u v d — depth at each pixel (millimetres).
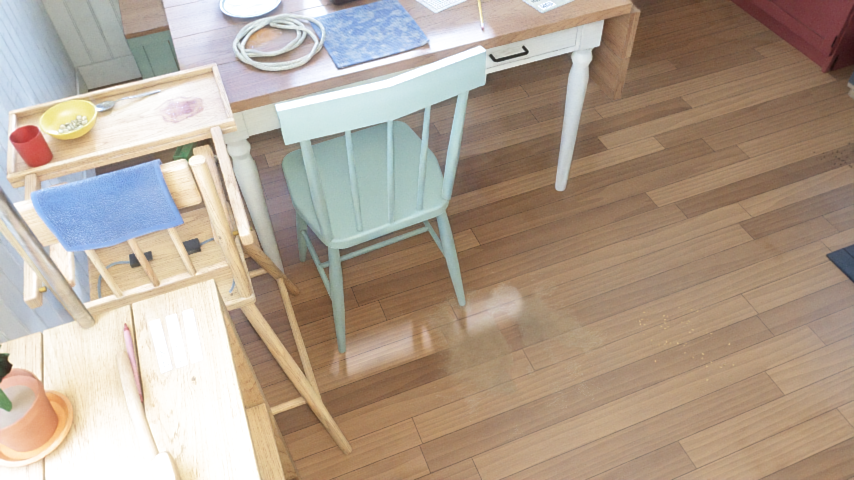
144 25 2391
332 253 1757
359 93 1316
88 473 900
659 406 1870
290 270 2227
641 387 1910
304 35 1773
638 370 1945
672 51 2987
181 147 2597
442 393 1915
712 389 1899
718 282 2144
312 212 1761
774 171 2469
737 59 2933
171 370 1001
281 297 2155
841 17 2672
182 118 1517
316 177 1474
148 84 1593
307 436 1841
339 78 1670
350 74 1674
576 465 1766
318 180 1487
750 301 2093
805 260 2193
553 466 1766
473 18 1820
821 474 1732
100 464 908
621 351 1989
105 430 941
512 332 2043
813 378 1913
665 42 3035
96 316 1070
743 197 2387
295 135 1339
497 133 2654
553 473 1754
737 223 2307
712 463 1759
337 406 1898
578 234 2295
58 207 1070
